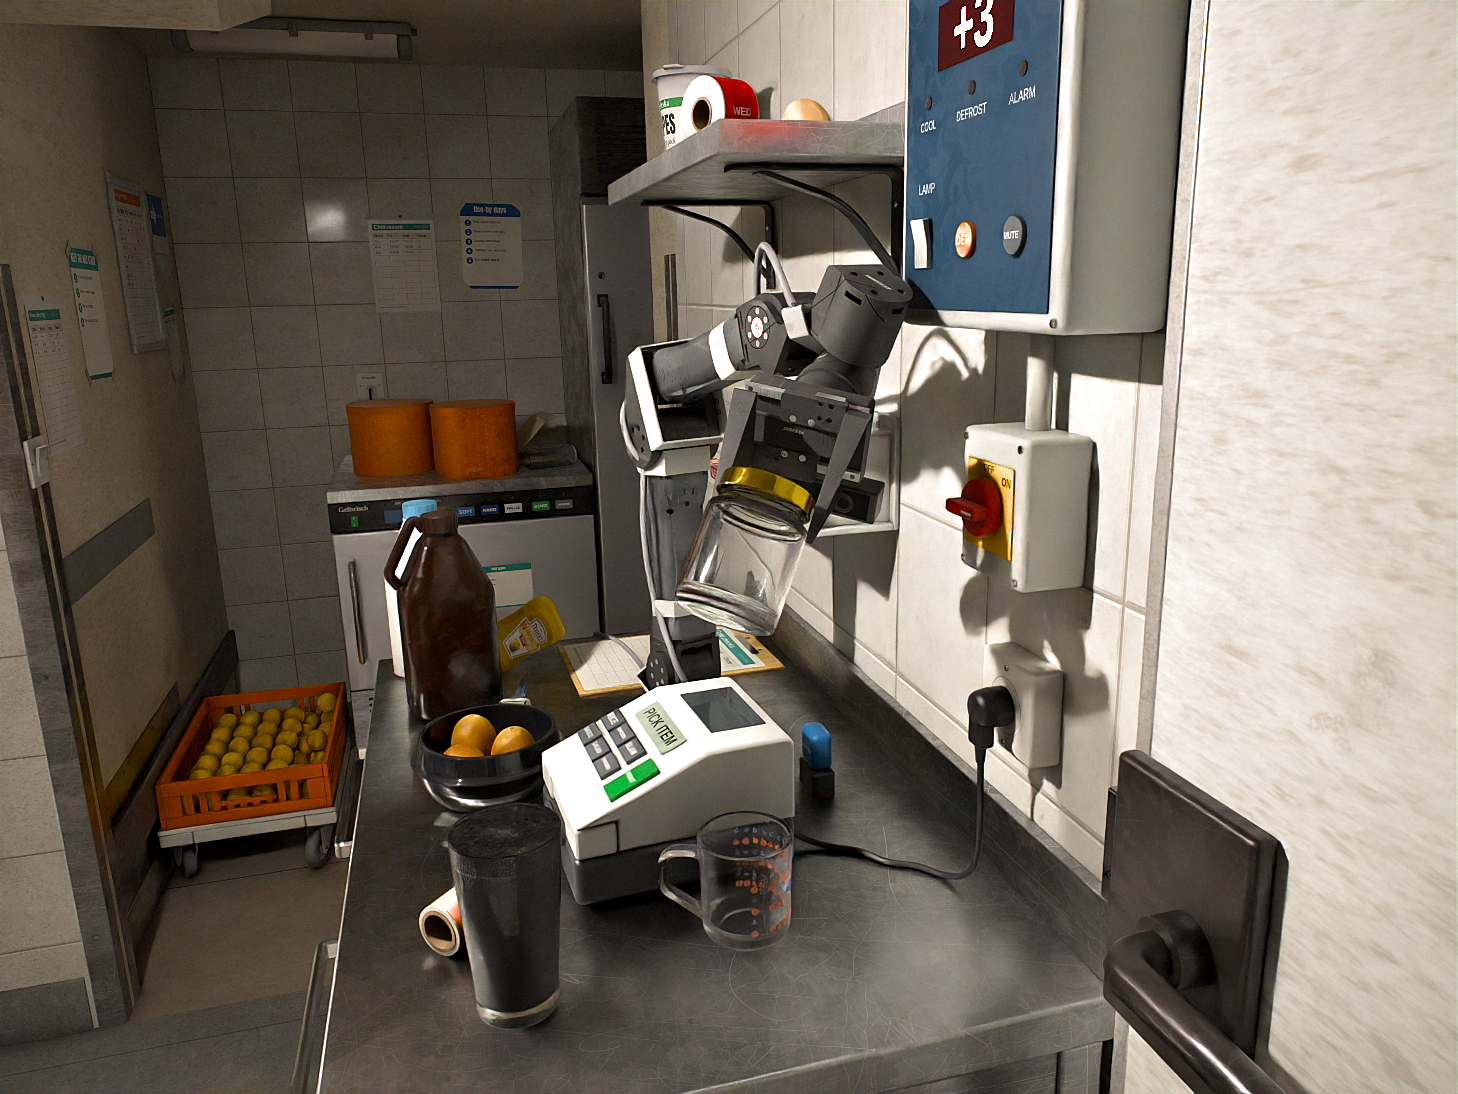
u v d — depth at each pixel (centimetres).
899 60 105.7
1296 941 51.5
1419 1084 45.3
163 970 229.4
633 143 294.0
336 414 354.7
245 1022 212.4
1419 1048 45.2
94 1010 210.8
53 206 227.2
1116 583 78.3
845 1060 74.5
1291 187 47.9
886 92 109.3
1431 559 42.6
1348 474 46.2
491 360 364.7
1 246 184.7
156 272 307.8
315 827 271.3
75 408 229.1
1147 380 72.9
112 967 209.7
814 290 134.8
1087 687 83.1
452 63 337.5
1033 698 85.7
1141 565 75.3
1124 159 66.4
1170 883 58.1
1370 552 45.4
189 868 262.1
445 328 358.2
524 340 366.2
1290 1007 52.3
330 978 225.5
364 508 295.2
